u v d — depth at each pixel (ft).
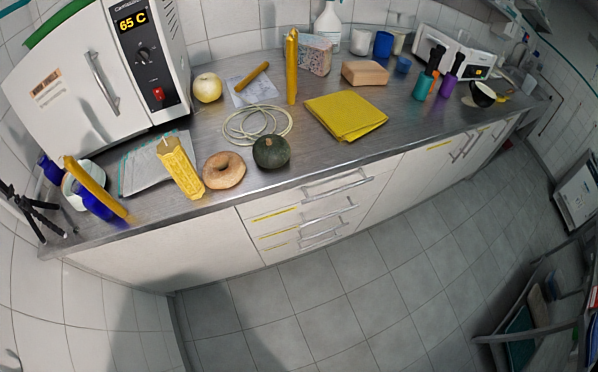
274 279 3.687
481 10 2.427
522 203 4.407
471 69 2.059
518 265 3.334
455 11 2.472
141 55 0.953
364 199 2.463
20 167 0.829
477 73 2.185
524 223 4.004
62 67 0.718
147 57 0.997
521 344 1.626
